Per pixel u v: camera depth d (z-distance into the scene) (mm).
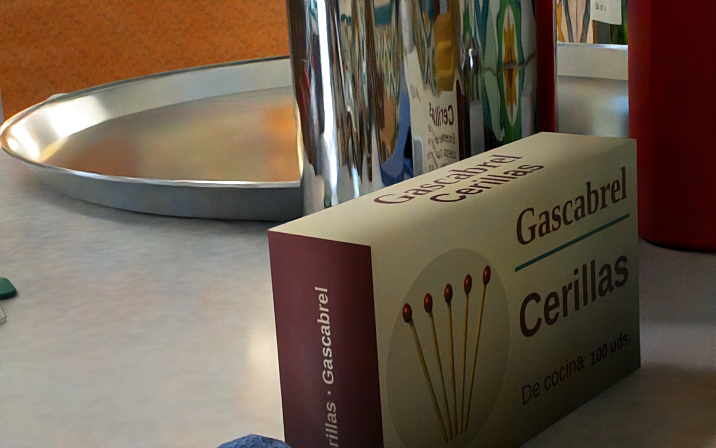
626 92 759
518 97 422
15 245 536
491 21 411
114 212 578
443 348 295
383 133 417
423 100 412
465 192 309
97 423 355
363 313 276
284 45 3840
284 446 274
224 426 347
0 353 414
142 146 700
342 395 286
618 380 359
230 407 359
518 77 420
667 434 326
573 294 336
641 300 422
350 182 427
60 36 3820
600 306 347
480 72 413
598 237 343
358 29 412
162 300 454
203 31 3825
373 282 273
